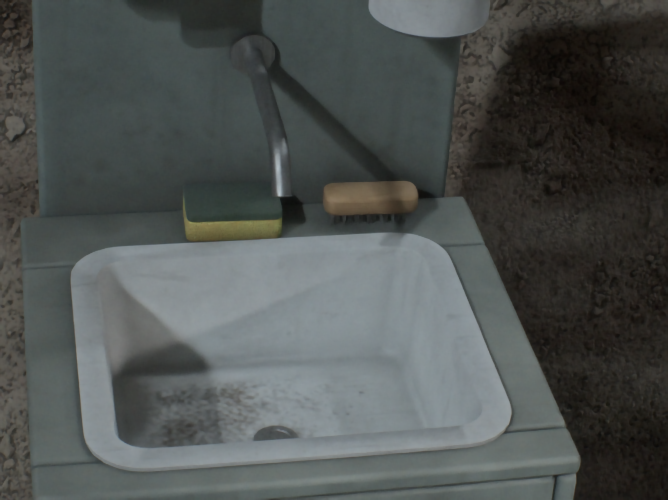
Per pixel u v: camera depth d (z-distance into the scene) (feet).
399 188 5.569
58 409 4.659
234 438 5.194
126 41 5.223
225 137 5.476
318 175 5.623
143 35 5.223
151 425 5.218
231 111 5.429
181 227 5.485
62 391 4.728
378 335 5.586
